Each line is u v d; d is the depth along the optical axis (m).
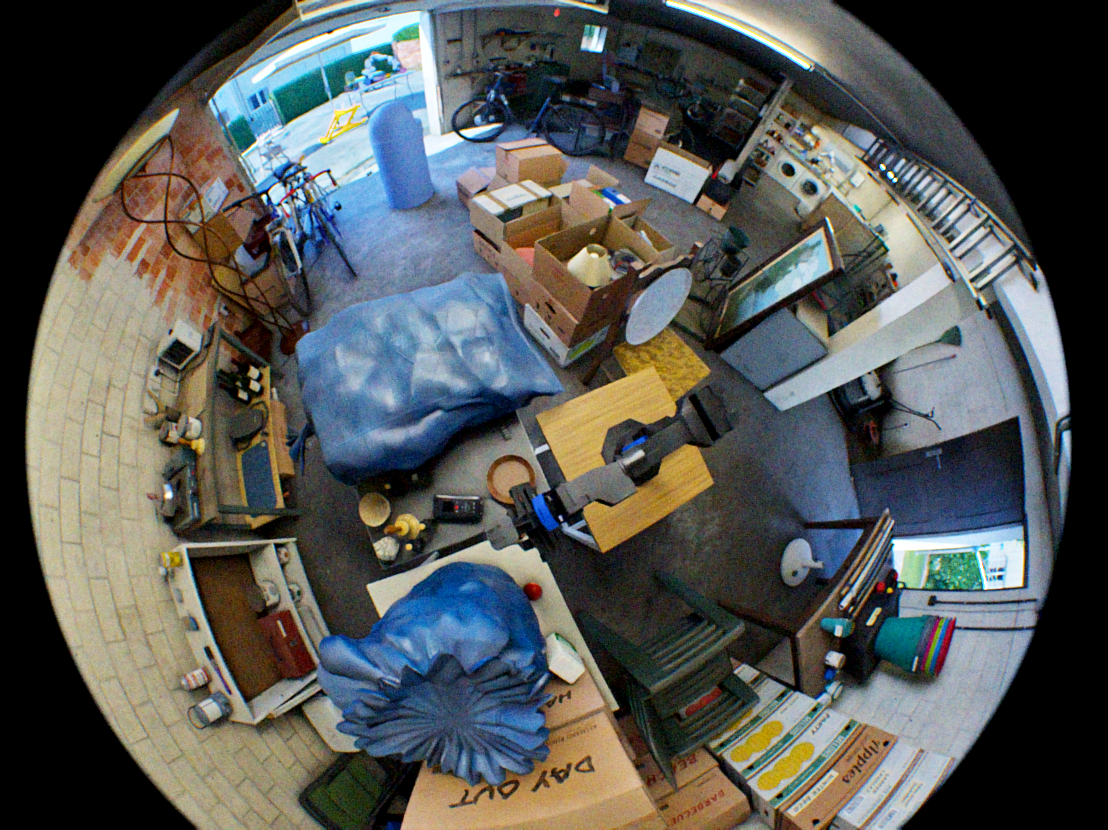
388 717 0.292
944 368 1.221
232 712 0.368
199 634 0.439
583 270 1.139
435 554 1.410
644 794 0.259
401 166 1.583
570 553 1.572
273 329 1.651
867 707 0.479
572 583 1.535
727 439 1.839
